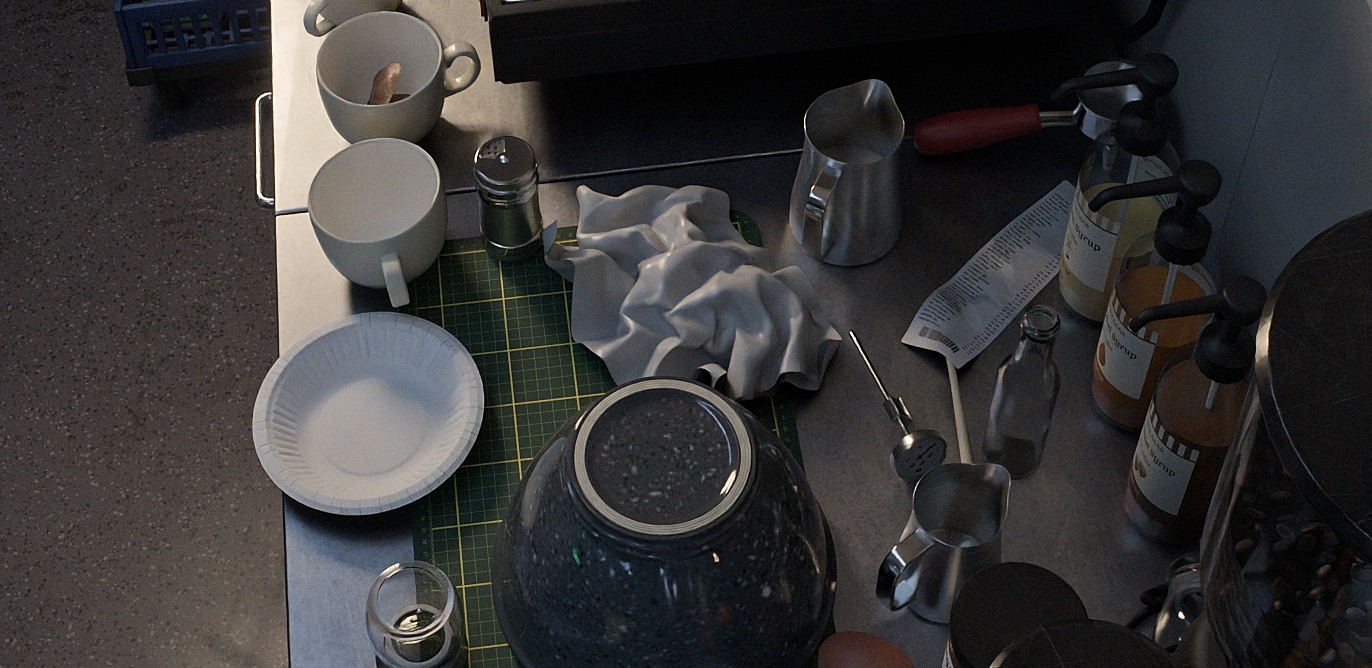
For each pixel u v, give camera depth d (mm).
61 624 2442
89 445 2597
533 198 1572
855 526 1474
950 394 1543
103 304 2733
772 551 1336
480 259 1614
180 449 2595
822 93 1726
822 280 1607
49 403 2636
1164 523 1437
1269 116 1470
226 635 2436
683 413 1354
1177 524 1436
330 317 1583
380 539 1465
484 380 1545
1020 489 1493
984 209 1651
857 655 1346
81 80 2981
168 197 2845
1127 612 1432
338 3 1712
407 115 1622
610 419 1350
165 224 2816
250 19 2763
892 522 1476
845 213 1571
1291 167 1440
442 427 1514
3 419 2620
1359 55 1301
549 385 1542
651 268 1540
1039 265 1616
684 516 1305
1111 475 1500
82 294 2742
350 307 1589
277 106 1716
